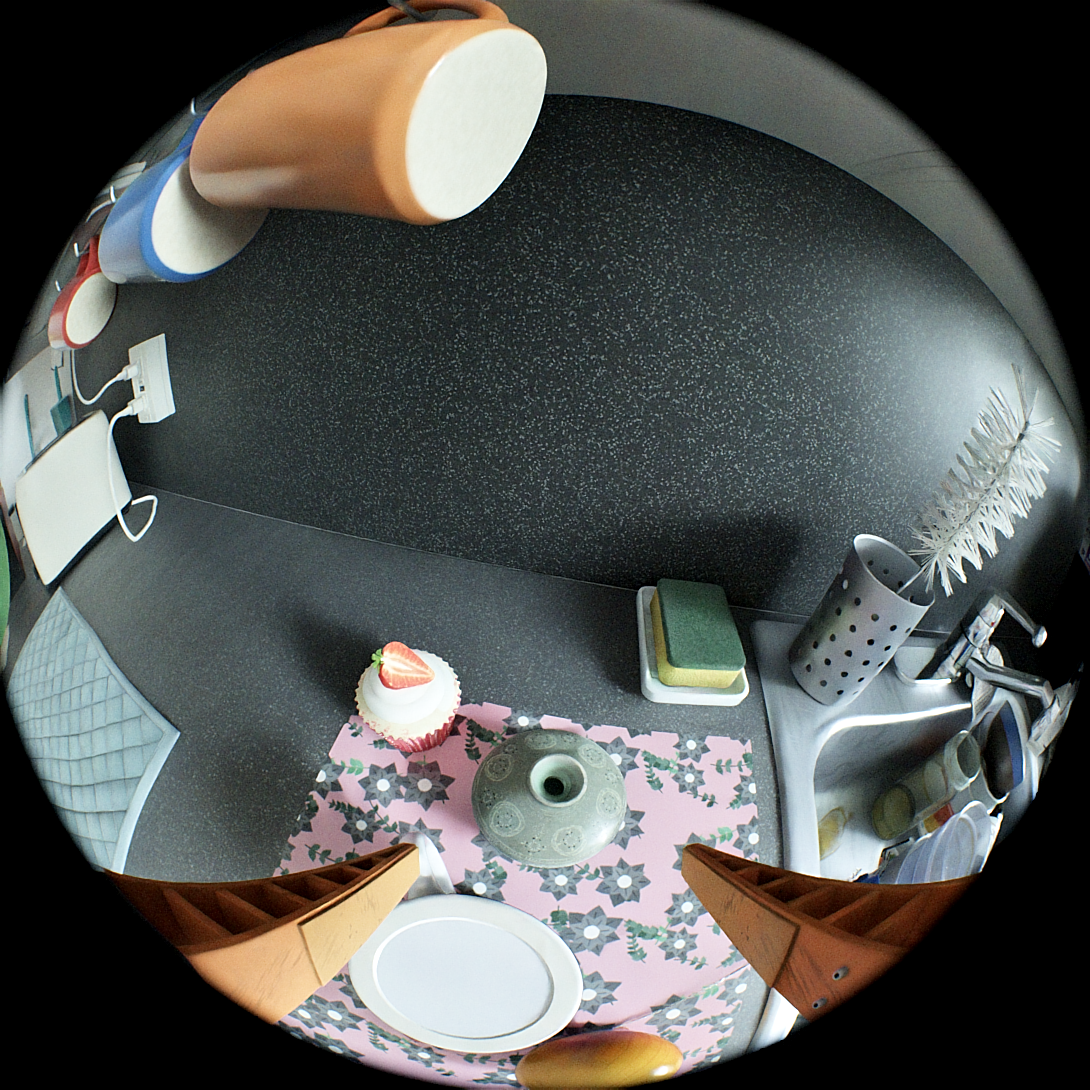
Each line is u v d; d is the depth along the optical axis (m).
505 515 0.360
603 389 0.280
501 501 0.352
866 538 0.260
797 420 0.258
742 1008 0.060
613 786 0.188
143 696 0.192
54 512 0.213
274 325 0.283
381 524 0.395
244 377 0.319
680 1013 0.072
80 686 0.151
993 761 0.131
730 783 0.217
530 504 0.349
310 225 0.224
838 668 0.246
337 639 0.296
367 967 0.059
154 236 0.051
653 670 0.298
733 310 0.226
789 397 0.250
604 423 0.295
